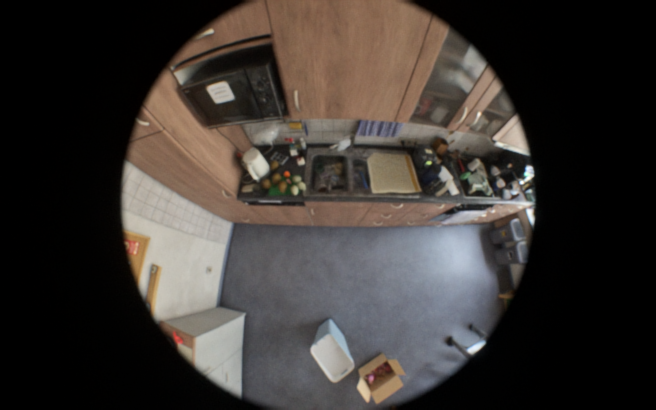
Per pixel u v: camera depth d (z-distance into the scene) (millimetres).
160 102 429
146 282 716
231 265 1760
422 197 1098
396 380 1042
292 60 485
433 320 1424
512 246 1394
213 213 1575
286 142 1333
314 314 1532
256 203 1235
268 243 1891
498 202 1062
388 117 718
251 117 685
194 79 509
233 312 1444
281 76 559
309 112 715
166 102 460
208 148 792
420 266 1719
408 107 650
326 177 1302
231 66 514
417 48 407
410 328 1413
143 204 755
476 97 518
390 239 1886
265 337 1406
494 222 1886
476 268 1637
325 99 648
